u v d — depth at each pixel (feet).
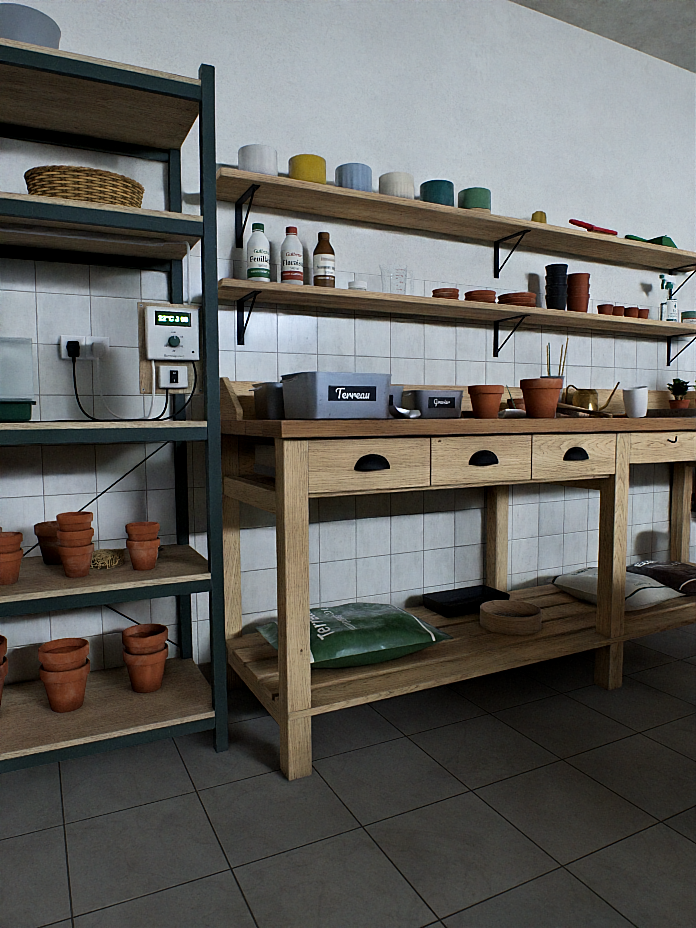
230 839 4.396
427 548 8.183
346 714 6.294
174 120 5.722
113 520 6.434
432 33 7.720
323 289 6.526
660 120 9.624
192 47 6.461
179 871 4.072
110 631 6.491
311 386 5.117
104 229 5.365
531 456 6.056
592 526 9.503
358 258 7.476
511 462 5.937
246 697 6.692
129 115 5.607
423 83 7.710
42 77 4.930
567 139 8.802
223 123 6.661
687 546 10.151
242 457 6.738
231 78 6.664
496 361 8.481
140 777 5.173
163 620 6.728
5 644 5.393
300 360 7.227
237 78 6.692
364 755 5.516
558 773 5.190
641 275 9.640
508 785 5.031
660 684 6.895
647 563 8.794
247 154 6.287
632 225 9.485
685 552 10.139
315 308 7.265
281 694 5.186
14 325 5.912
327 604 7.591
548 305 8.365
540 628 7.015
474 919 3.655
